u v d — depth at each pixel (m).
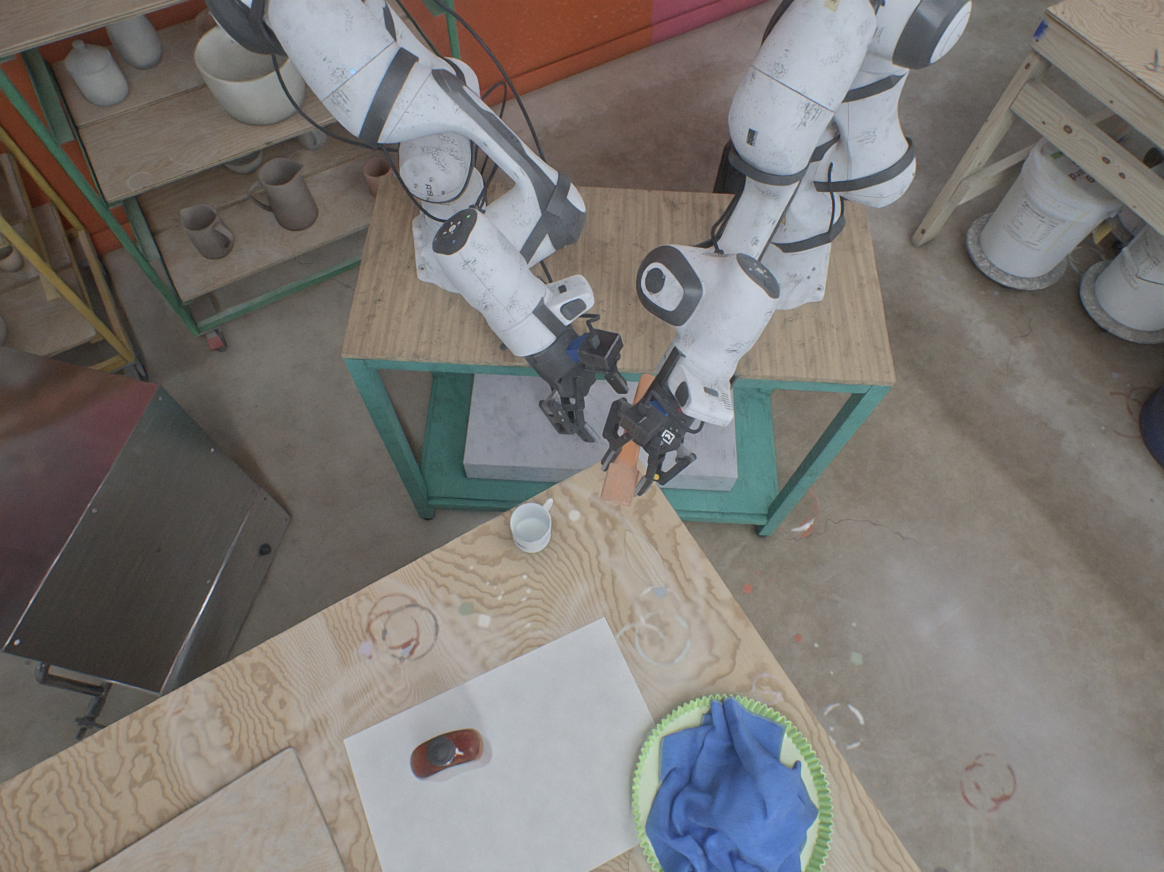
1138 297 2.354
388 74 0.826
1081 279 2.556
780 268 1.355
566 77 3.064
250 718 1.087
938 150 2.929
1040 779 1.904
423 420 2.330
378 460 2.264
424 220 1.397
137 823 1.022
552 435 2.039
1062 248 2.391
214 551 1.755
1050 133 2.081
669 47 3.171
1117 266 2.408
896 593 2.115
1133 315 2.407
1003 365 2.476
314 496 2.206
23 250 1.760
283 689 1.106
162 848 0.996
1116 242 2.687
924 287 2.617
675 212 1.539
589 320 0.884
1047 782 1.901
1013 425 2.373
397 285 1.437
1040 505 2.250
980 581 2.137
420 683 1.115
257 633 2.021
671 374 0.931
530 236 0.929
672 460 2.014
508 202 0.933
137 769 1.053
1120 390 2.443
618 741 1.084
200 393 2.354
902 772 1.903
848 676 2.008
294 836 1.006
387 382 2.389
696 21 3.199
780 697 1.118
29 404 1.397
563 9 2.805
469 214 0.872
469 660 1.132
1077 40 1.872
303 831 1.009
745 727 1.059
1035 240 2.385
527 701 1.106
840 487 2.260
